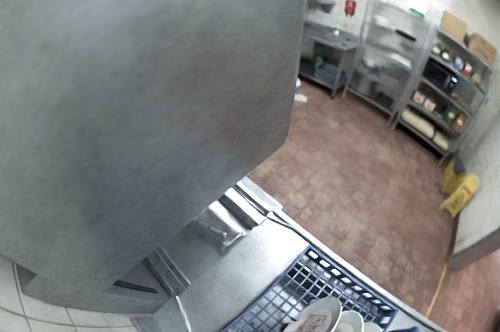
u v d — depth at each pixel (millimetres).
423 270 1323
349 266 688
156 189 275
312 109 2790
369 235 1638
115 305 344
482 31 845
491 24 628
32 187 106
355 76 2979
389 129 2614
